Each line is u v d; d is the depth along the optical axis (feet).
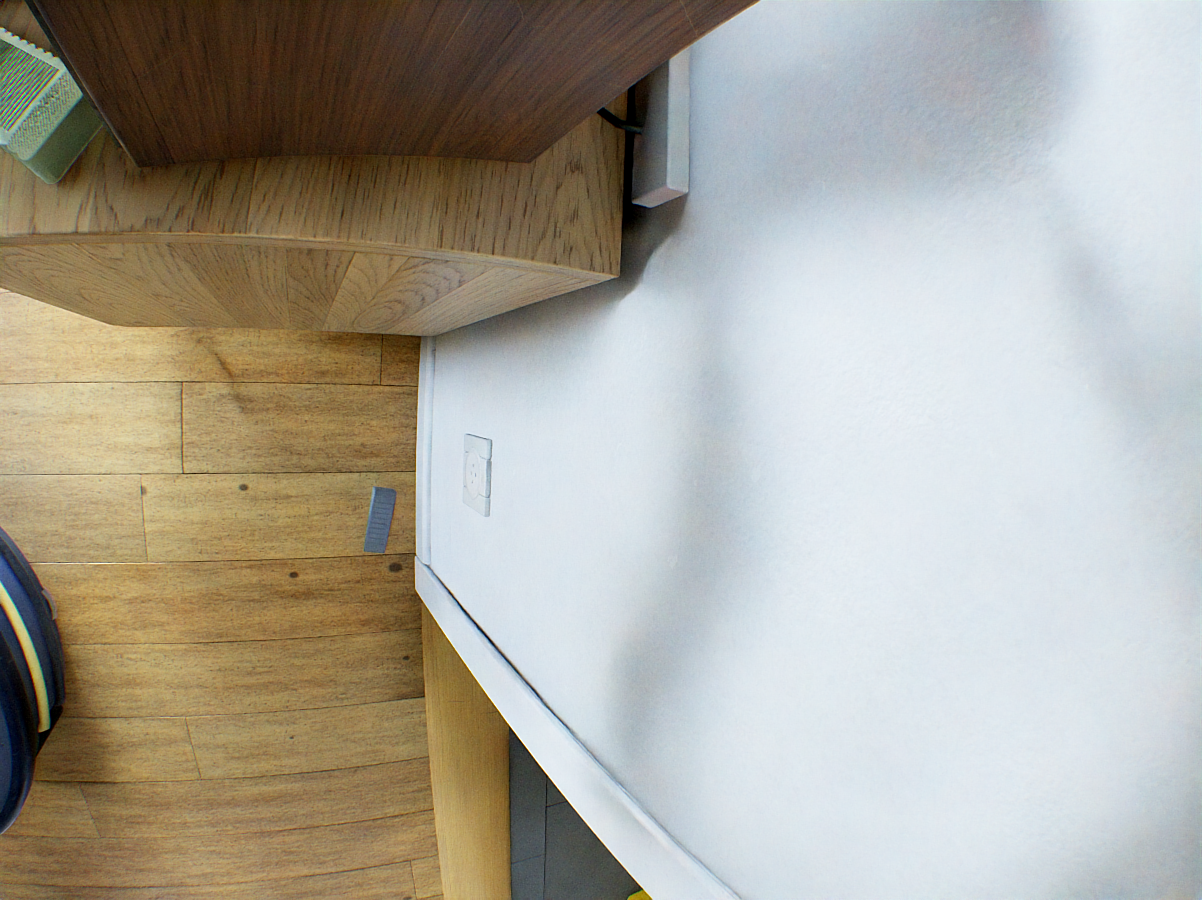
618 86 0.679
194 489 2.423
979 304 0.554
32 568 1.907
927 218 0.603
